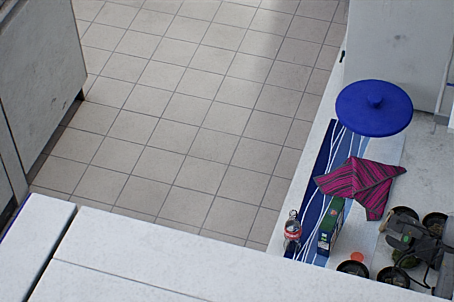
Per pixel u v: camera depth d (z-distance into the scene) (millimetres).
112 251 1334
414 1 2533
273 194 3793
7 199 3655
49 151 3993
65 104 3998
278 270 1304
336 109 2641
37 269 1315
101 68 4367
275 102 4176
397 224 2292
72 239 1351
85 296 1280
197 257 1323
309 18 4596
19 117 3592
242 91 4233
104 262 1321
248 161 3926
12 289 1292
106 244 1343
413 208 2604
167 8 4679
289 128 4059
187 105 4176
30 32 3521
